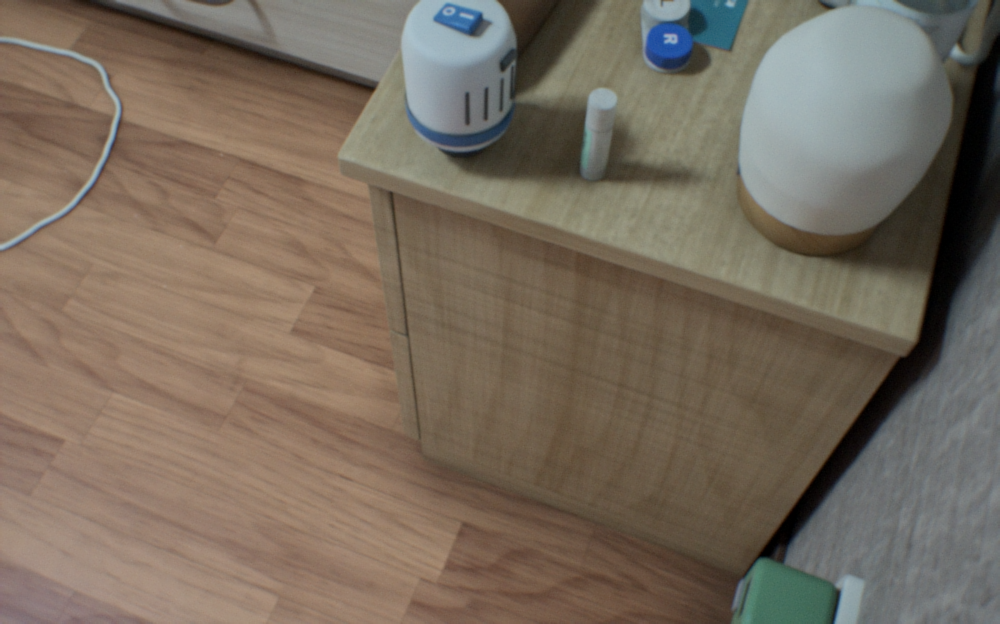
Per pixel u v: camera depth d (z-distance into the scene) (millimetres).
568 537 1086
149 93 1375
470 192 679
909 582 554
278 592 1053
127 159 1321
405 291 835
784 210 623
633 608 1050
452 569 1067
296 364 1181
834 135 564
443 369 927
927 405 643
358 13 1235
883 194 591
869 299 643
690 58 740
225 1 1253
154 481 1109
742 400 784
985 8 769
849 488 792
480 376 911
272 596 1051
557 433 949
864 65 554
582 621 1043
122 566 1063
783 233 648
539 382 880
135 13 1443
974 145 764
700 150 699
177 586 1054
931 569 524
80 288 1226
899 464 663
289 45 1330
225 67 1400
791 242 651
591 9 763
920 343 720
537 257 727
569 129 707
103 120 1352
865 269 654
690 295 697
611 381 833
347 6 1232
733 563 1048
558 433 948
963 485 519
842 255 659
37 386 1162
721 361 750
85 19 1440
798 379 733
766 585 645
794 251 659
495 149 697
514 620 1042
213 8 1325
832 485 865
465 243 746
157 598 1048
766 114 588
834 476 870
